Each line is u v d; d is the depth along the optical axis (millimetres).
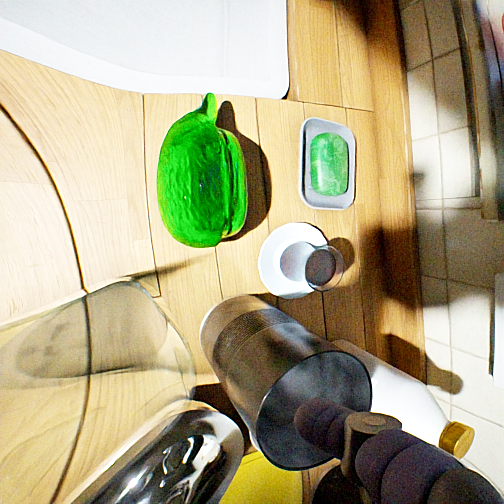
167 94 305
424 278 461
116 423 287
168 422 255
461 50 366
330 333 450
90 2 450
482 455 401
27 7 427
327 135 394
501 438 373
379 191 504
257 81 392
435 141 414
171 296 317
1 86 252
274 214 392
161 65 486
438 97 401
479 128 334
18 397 261
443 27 375
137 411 294
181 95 316
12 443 265
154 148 302
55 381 266
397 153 458
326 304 444
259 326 265
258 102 375
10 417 262
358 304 481
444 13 368
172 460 252
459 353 425
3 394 258
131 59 462
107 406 282
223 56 558
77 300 264
